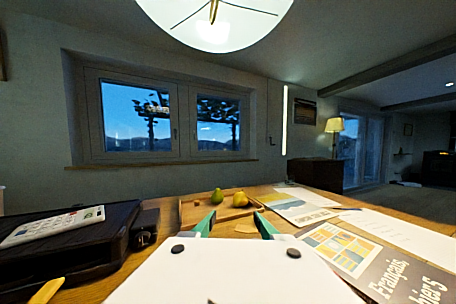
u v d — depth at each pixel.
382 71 1.303
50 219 0.325
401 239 0.387
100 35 0.956
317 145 1.988
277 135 1.670
